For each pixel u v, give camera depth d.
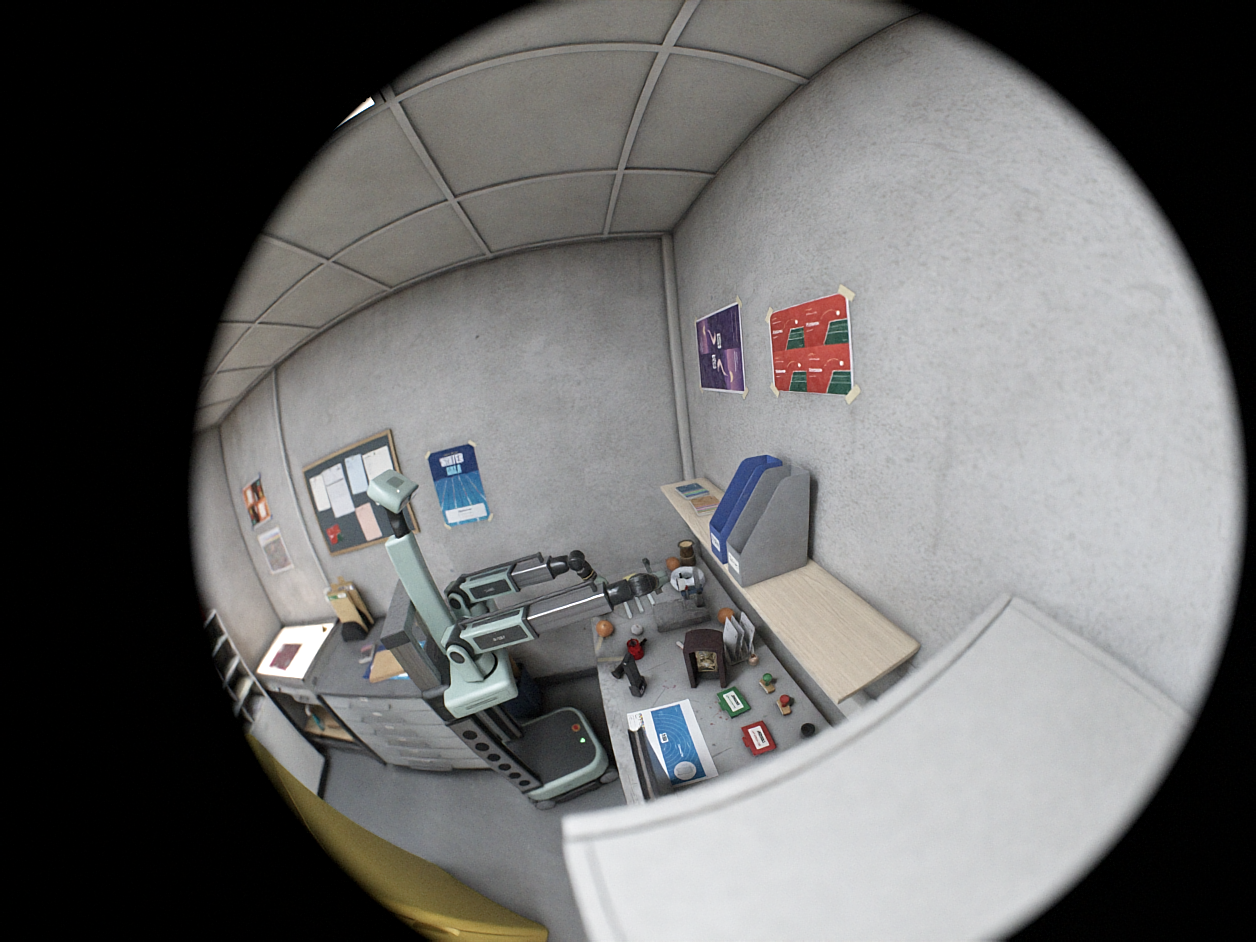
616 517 1.802
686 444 1.773
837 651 0.587
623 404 1.624
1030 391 0.287
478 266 1.070
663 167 0.740
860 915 0.064
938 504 0.488
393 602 0.743
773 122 0.472
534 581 1.084
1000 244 0.237
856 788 0.165
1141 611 0.136
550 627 0.858
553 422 1.511
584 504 1.707
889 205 0.368
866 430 0.620
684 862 0.123
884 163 0.322
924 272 0.378
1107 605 0.195
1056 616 0.278
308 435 0.818
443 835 0.635
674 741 0.851
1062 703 0.149
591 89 0.288
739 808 0.165
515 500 1.547
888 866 0.096
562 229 1.064
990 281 0.282
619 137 0.525
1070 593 0.258
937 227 0.314
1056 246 0.161
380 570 1.262
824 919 0.068
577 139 0.484
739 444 1.210
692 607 1.436
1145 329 0.091
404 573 0.738
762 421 1.014
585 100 0.324
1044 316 0.228
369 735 0.769
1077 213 0.101
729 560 0.865
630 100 0.366
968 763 0.150
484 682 0.789
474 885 0.418
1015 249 0.220
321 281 0.378
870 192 0.386
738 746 0.824
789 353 0.791
